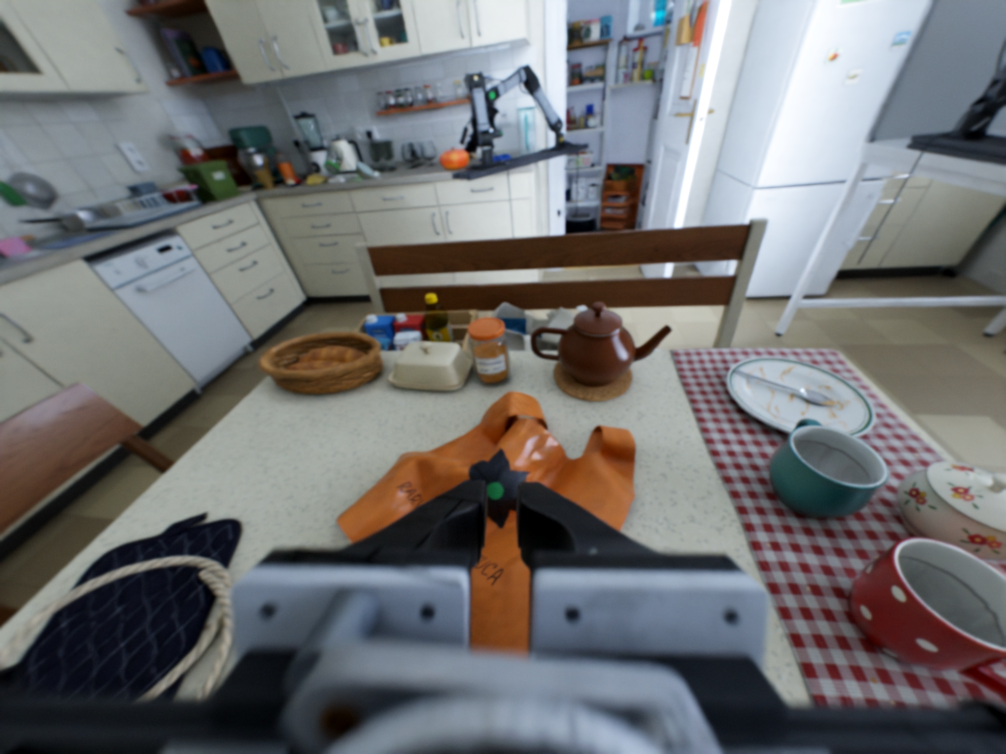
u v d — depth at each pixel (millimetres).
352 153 2325
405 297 1245
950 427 1321
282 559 66
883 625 291
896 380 1536
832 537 387
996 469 1174
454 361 656
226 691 54
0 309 1253
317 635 50
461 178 1733
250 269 2244
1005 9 1083
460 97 2201
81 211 1724
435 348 682
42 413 639
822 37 1406
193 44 2208
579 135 3289
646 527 418
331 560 66
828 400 529
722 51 1939
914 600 263
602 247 1045
